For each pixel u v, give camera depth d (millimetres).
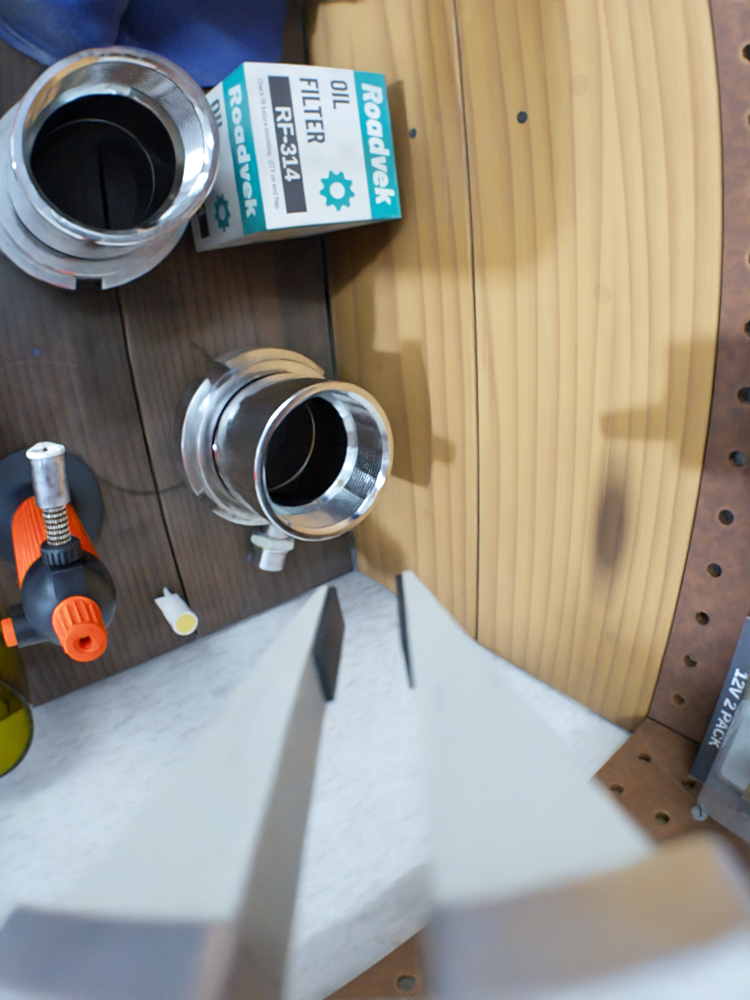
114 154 254
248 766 61
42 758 281
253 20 265
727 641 211
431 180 262
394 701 323
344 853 229
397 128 265
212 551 372
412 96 248
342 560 449
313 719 84
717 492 198
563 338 236
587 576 268
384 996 147
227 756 64
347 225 285
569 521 267
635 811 207
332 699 95
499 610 331
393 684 338
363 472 317
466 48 212
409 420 343
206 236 284
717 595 210
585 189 199
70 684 328
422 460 346
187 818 52
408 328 316
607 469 240
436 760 56
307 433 358
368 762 281
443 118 240
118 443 310
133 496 325
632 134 174
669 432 209
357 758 284
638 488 229
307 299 360
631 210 188
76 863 218
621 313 208
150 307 297
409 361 325
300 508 314
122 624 342
